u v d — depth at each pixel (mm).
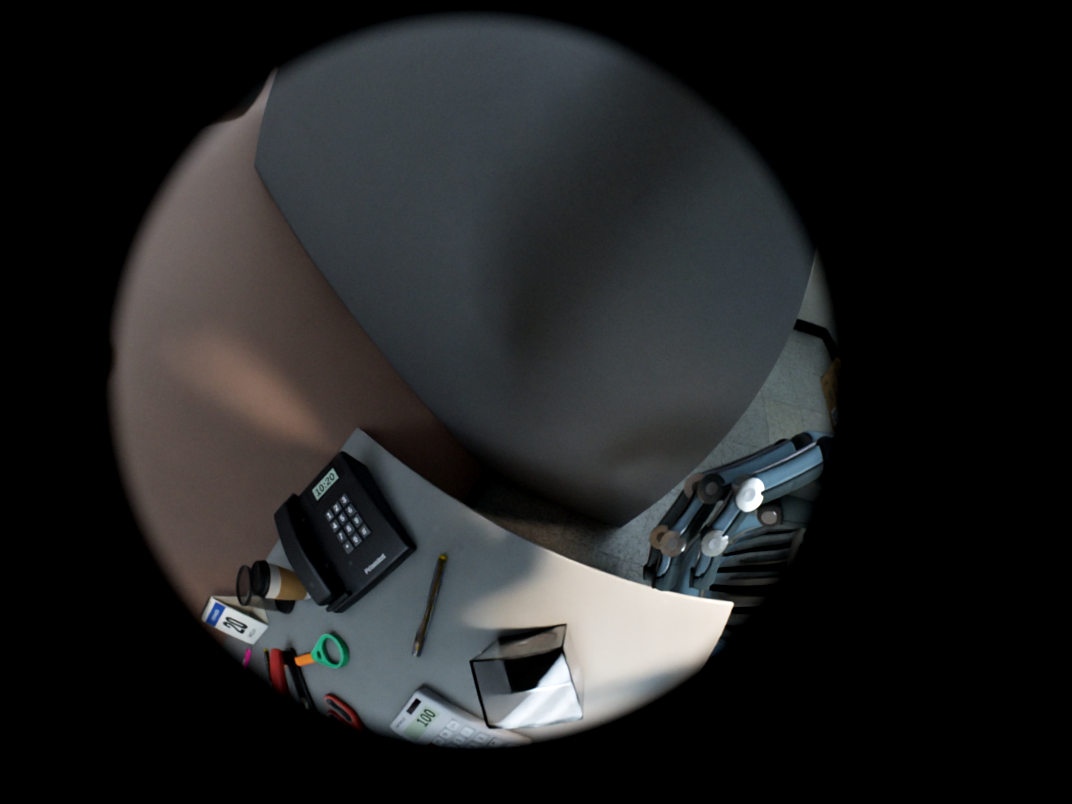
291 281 324
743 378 101
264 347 309
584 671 83
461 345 301
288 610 189
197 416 211
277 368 335
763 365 82
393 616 184
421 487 317
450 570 217
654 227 88
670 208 74
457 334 287
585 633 117
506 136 89
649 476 285
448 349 328
